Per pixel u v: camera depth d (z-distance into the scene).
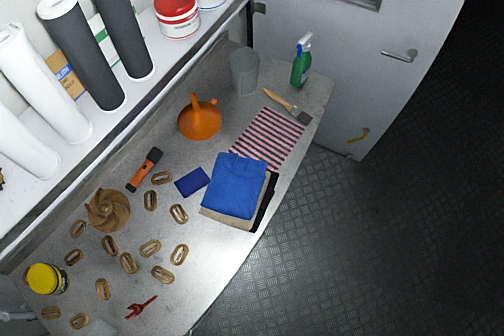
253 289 0.953
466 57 1.836
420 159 1.315
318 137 1.565
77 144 0.436
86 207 0.671
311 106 0.915
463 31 2.087
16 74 0.315
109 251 0.580
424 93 1.703
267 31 1.337
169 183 0.759
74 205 0.679
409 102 1.685
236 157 0.785
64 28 0.360
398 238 0.968
